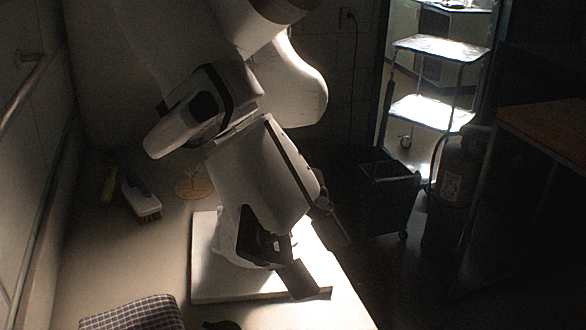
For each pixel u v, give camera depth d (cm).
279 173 40.6
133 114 139.1
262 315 75.7
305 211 41.9
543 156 325.5
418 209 259.6
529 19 260.3
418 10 444.1
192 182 110.3
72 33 121.3
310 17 217.0
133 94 136.0
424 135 353.0
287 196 40.3
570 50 209.6
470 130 191.9
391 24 500.7
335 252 224.2
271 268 39.0
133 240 92.6
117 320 65.4
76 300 76.1
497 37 266.0
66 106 120.1
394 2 486.9
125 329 63.5
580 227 211.2
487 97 228.2
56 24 114.3
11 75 73.3
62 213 92.8
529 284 201.3
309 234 93.8
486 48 260.5
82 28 121.6
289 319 75.0
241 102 38.3
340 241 46.3
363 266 214.9
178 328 64.4
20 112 76.9
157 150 36.0
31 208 77.1
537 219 188.6
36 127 87.6
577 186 284.3
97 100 133.1
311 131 249.2
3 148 66.0
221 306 77.2
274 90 69.0
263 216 38.1
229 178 38.6
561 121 138.1
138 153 127.7
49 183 92.8
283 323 74.2
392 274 209.8
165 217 100.5
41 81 94.7
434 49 251.9
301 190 42.2
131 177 100.4
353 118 253.8
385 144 336.3
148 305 68.0
